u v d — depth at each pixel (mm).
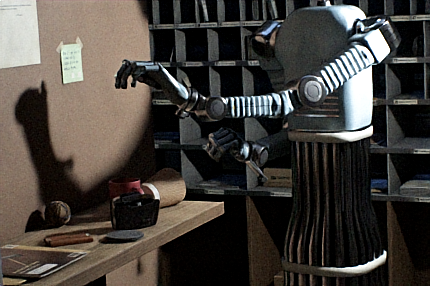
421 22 4300
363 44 2882
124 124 3019
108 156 2937
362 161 3090
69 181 2748
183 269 4924
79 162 2793
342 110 2997
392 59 3970
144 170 3139
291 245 3107
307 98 2768
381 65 4381
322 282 3056
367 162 3118
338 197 3033
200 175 4584
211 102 2652
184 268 4921
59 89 2696
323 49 2987
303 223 3091
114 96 2962
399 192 4110
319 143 3061
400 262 4219
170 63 4359
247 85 4277
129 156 3050
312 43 3008
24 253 2285
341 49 2957
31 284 2070
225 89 4446
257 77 4378
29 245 2413
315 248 3055
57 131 2690
